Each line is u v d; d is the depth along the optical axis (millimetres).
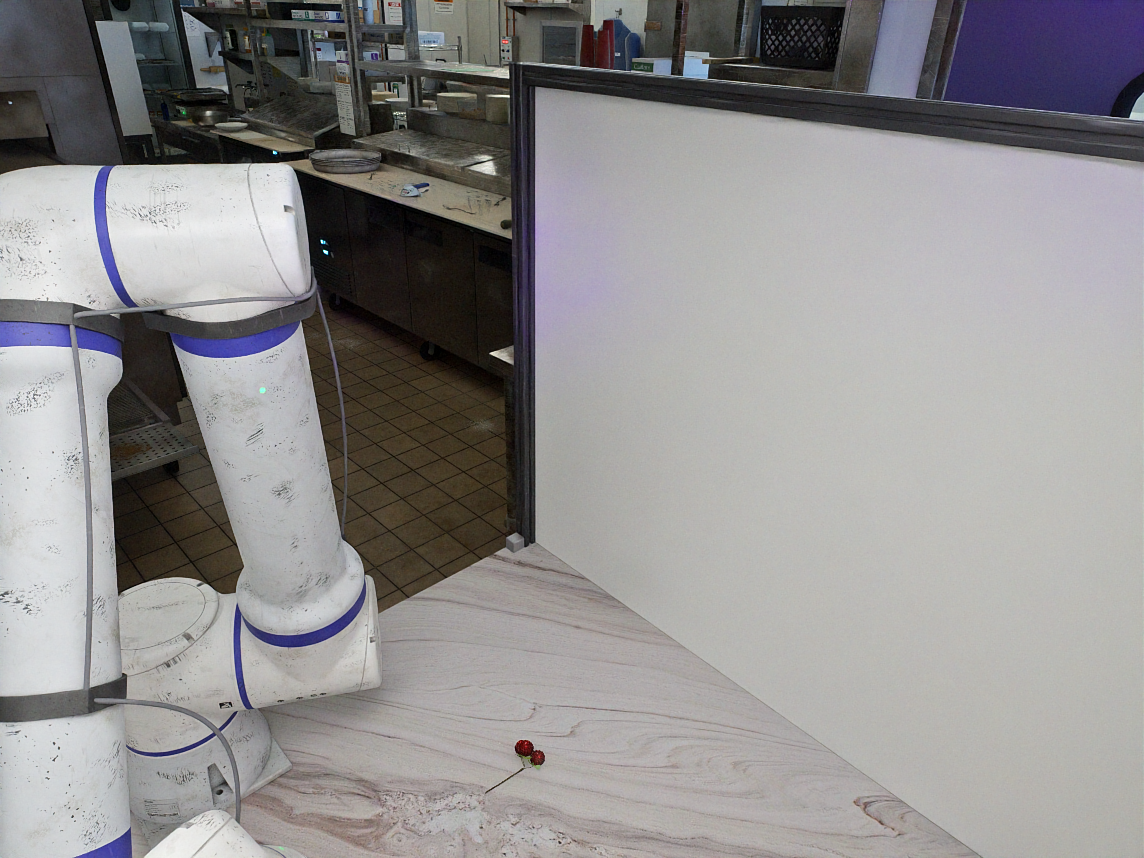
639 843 1032
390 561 2787
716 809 1080
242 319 669
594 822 1057
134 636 943
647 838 1039
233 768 667
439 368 4299
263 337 692
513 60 9861
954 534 909
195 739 1001
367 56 4893
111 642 605
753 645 1224
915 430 904
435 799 1082
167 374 3027
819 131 874
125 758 609
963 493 885
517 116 1193
